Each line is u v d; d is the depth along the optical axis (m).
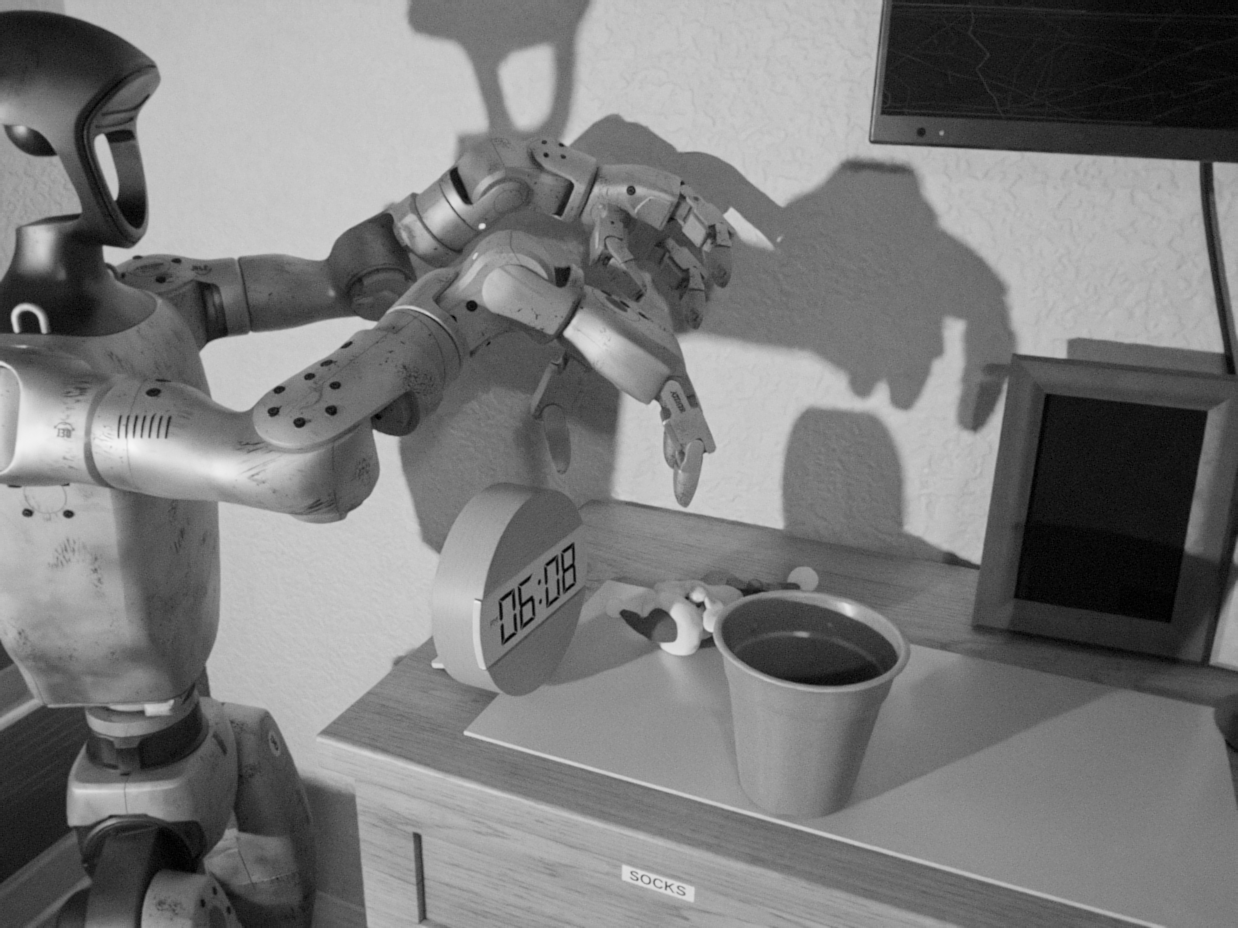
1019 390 0.847
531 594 0.757
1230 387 0.800
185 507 0.764
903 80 0.794
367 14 1.067
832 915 0.610
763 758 0.642
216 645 1.479
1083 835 0.647
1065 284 0.896
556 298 0.672
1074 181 0.867
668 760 0.710
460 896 0.778
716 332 1.034
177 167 1.227
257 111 1.158
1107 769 0.708
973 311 0.933
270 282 0.897
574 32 0.990
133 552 0.723
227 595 1.436
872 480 1.022
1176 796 0.683
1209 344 0.868
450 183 0.892
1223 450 0.807
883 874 0.618
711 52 0.947
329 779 1.480
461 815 0.739
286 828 1.027
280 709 1.471
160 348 0.754
